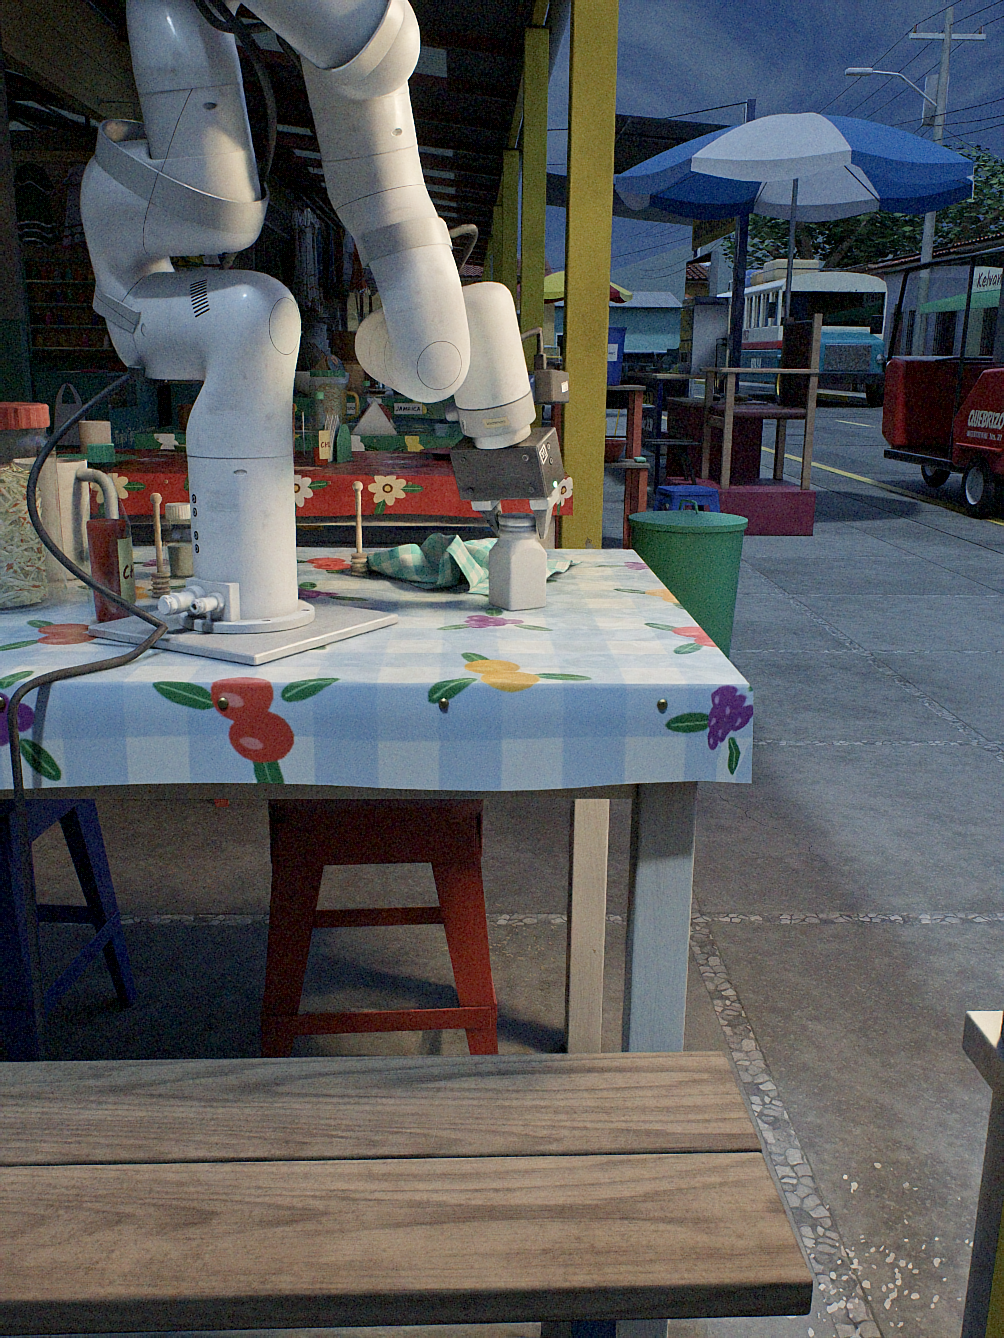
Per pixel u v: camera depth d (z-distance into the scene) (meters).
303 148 11.553
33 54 6.443
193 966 2.018
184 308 1.036
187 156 0.970
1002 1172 0.674
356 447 3.929
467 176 12.699
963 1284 1.341
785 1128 1.614
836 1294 1.328
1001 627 4.674
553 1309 0.745
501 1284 0.743
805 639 4.435
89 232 1.031
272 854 1.539
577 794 1.034
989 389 7.732
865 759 3.106
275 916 1.546
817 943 2.122
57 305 10.127
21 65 6.345
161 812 2.693
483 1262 0.760
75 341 10.288
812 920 2.215
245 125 0.990
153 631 1.088
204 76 0.948
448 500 2.636
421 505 2.634
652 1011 1.078
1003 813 2.745
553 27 6.380
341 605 1.259
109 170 1.004
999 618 4.838
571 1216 0.802
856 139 6.472
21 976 1.565
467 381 1.143
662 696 0.969
